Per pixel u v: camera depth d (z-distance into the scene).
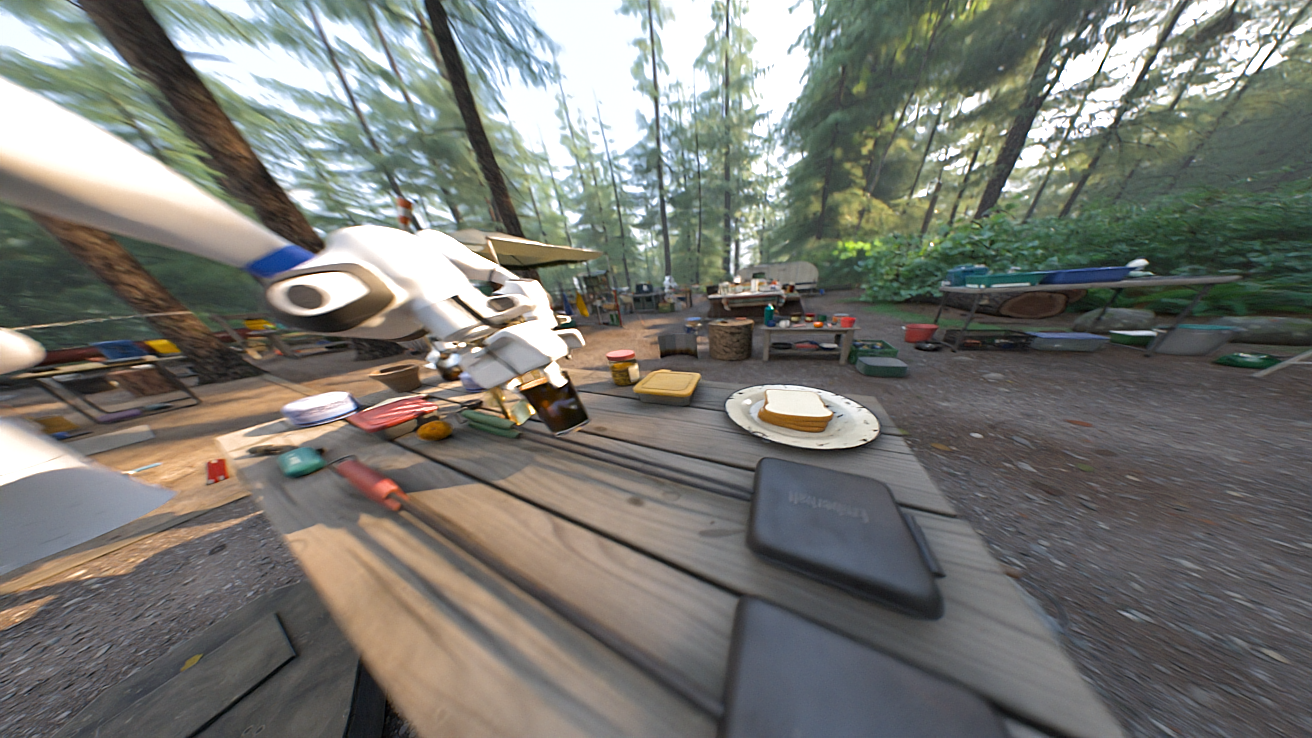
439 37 4.846
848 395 0.543
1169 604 0.601
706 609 0.208
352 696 0.495
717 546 0.256
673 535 0.271
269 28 11.426
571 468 0.389
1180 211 3.611
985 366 2.019
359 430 0.570
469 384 0.723
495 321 0.342
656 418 0.515
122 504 0.355
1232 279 1.617
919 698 0.136
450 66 5.033
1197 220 3.397
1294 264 2.875
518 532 0.290
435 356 1.049
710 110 20.037
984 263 5.067
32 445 0.316
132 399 3.129
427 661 0.191
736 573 0.231
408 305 0.291
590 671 0.179
